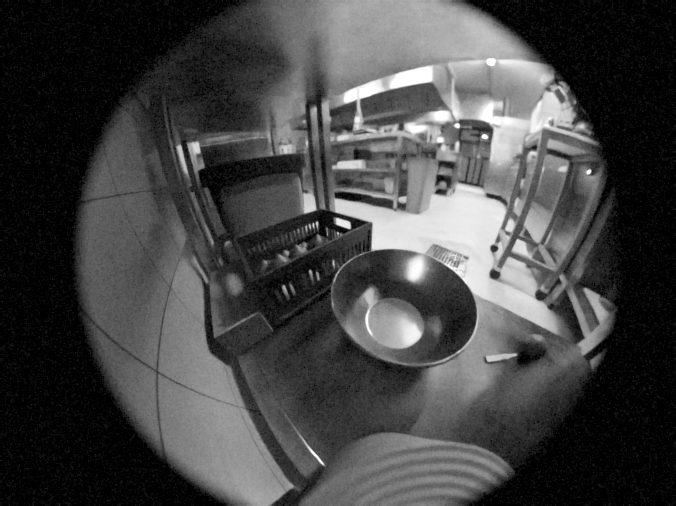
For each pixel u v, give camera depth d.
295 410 0.205
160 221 0.241
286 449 0.144
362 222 0.517
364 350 0.192
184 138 0.461
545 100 0.725
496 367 0.219
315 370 0.274
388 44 0.181
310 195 2.953
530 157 1.246
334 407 0.213
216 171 0.477
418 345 0.289
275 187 0.722
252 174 0.593
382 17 0.107
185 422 0.071
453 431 0.148
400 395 0.223
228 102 0.339
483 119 2.428
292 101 0.475
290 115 0.636
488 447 0.102
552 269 0.430
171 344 0.135
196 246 0.373
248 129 0.700
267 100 0.418
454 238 1.159
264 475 0.091
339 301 0.317
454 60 0.184
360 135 1.671
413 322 0.347
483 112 2.331
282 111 0.562
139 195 0.157
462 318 0.253
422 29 0.120
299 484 0.114
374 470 0.052
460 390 0.206
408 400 0.213
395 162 1.853
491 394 0.178
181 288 0.252
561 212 0.469
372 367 0.276
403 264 0.420
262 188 0.675
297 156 0.710
